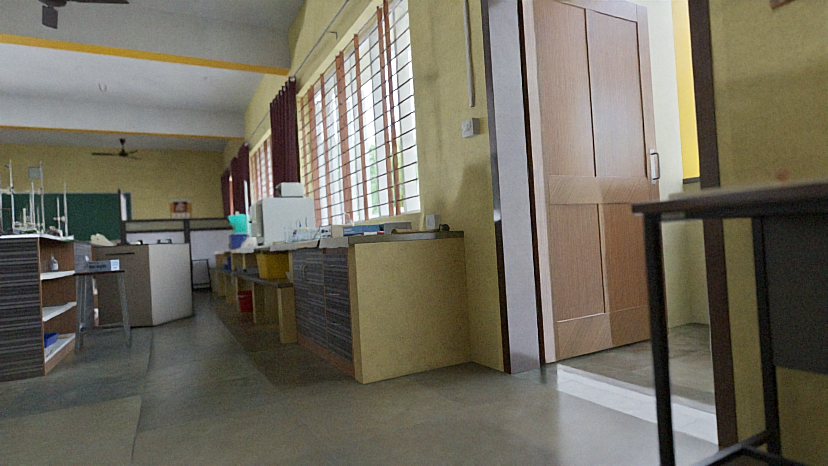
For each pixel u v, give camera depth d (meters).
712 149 1.440
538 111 2.514
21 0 4.653
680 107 3.375
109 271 3.682
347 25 4.111
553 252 2.534
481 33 2.435
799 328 1.220
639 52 2.947
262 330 4.110
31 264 2.913
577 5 2.692
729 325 1.422
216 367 2.871
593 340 2.645
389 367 2.409
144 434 1.850
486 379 2.295
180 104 8.563
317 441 1.682
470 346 2.655
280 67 5.862
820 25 1.196
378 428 1.767
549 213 2.522
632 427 1.638
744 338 1.390
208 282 9.109
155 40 5.207
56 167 10.936
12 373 2.848
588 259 2.662
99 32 4.957
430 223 2.909
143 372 2.857
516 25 2.456
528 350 2.407
